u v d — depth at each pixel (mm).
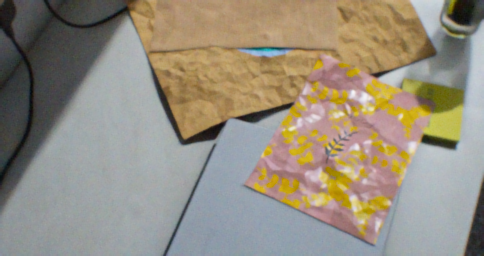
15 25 843
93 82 861
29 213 764
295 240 726
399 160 779
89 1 934
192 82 837
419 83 845
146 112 836
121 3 931
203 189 759
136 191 778
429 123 814
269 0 915
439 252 737
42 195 776
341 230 732
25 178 788
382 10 891
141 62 877
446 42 892
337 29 882
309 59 857
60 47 891
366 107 828
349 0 900
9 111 838
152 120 830
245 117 831
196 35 893
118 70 870
